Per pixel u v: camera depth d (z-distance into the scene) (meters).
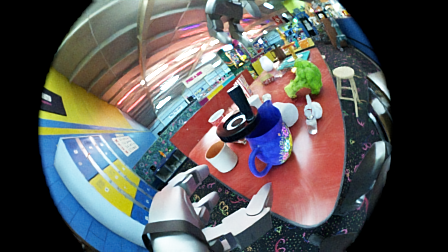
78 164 0.405
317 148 0.176
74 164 0.343
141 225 0.648
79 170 0.383
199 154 0.587
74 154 0.399
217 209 1.009
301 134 0.239
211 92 2.693
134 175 1.460
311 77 0.232
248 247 0.484
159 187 2.467
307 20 3.543
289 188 0.169
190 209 0.075
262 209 0.068
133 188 1.126
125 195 0.851
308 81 0.250
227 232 0.054
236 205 0.919
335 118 0.168
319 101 0.249
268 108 0.239
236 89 0.154
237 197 0.993
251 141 0.202
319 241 0.165
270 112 0.237
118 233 0.462
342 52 0.895
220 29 0.156
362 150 0.271
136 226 0.616
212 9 0.122
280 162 0.207
